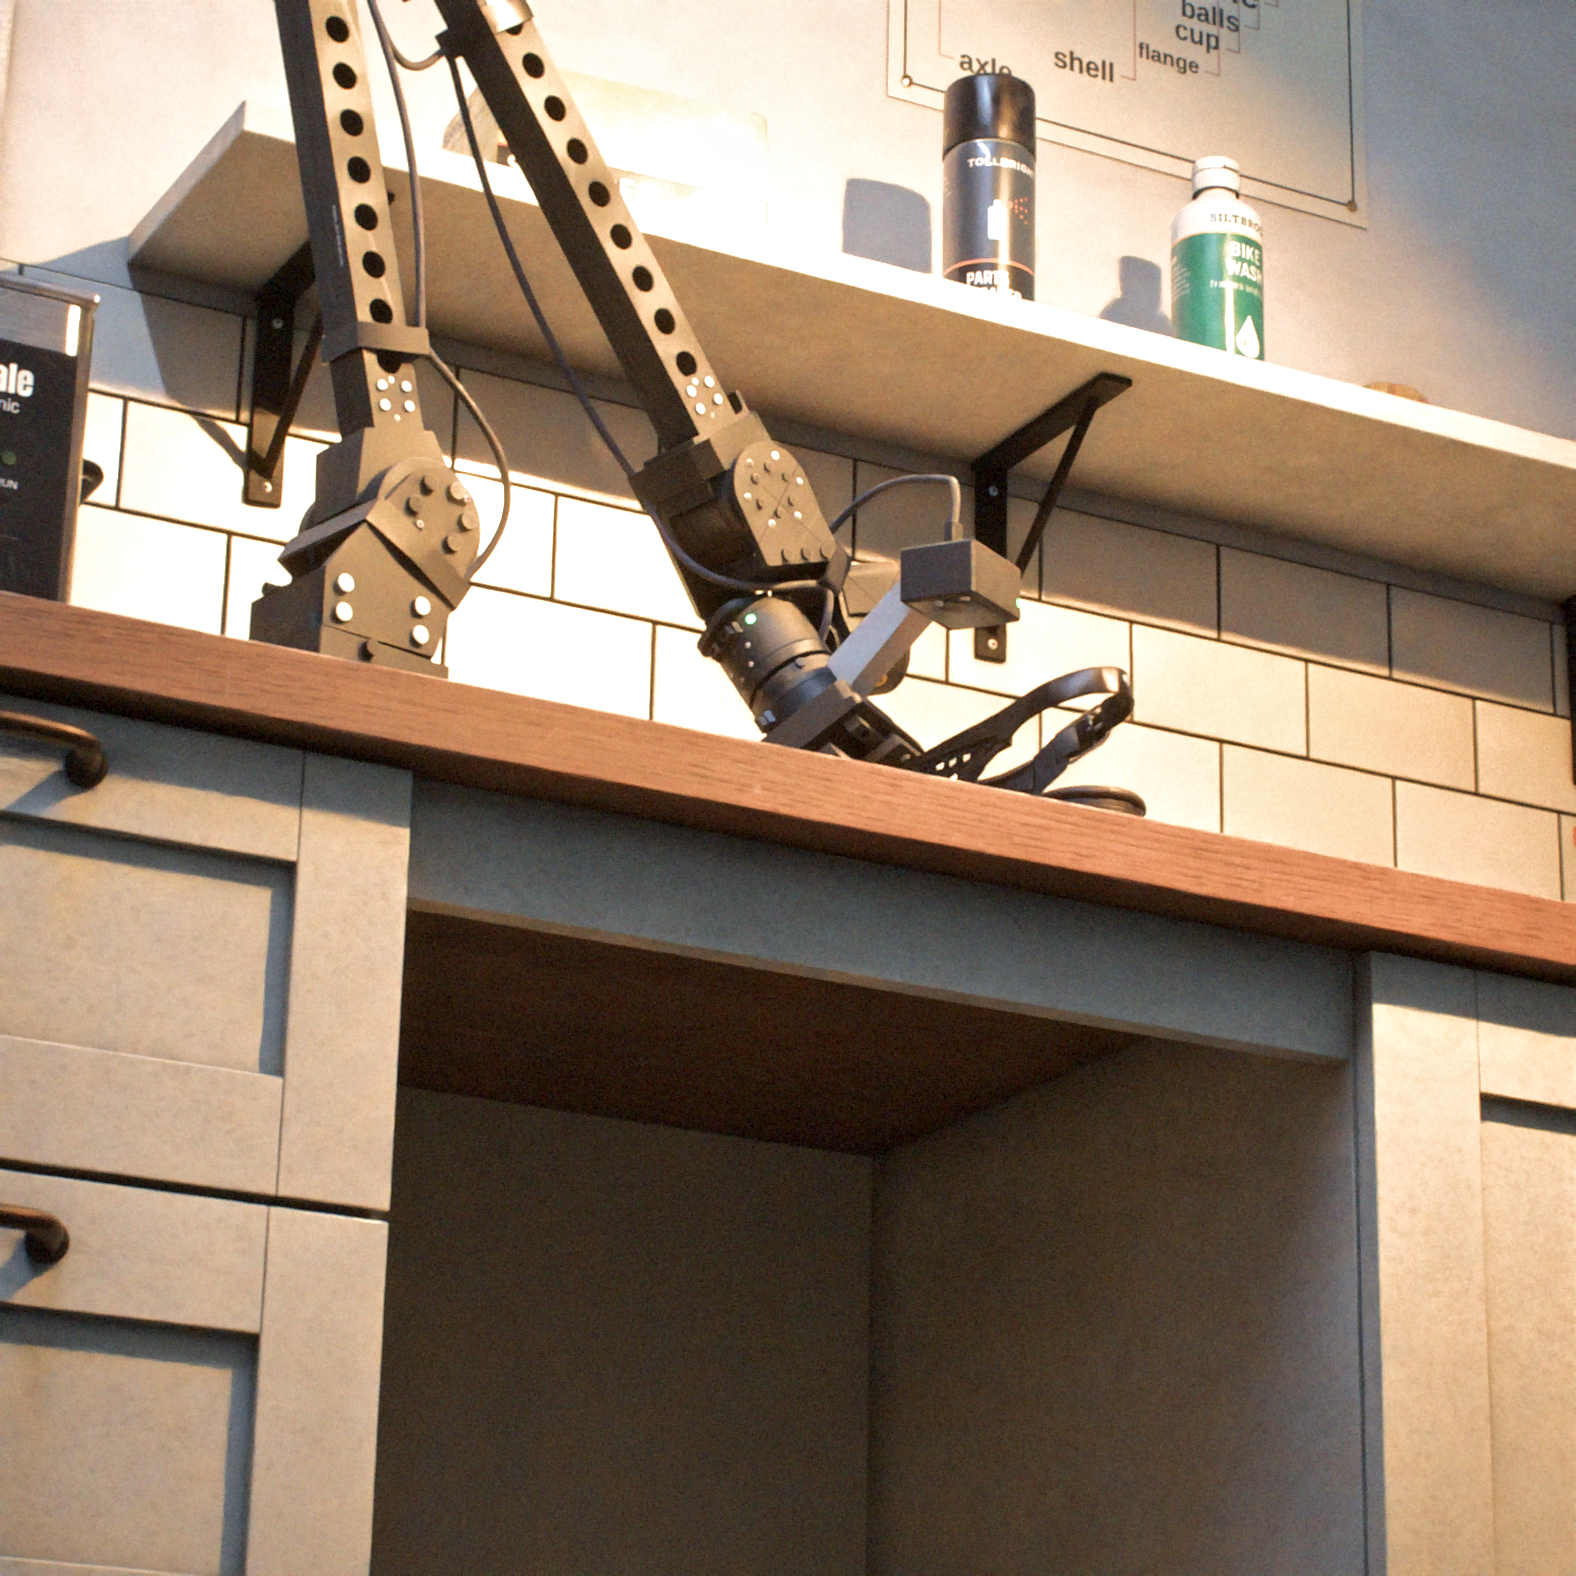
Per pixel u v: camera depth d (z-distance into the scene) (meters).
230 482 2.706
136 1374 1.912
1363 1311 2.256
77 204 2.722
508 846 2.094
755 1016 2.469
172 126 2.772
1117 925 2.256
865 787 2.157
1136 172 3.155
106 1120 1.932
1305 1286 2.305
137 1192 1.929
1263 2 3.263
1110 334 2.826
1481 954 2.329
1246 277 2.979
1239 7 3.250
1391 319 3.234
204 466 2.701
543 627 2.786
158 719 2.011
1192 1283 2.406
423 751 2.047
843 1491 2.694
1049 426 2.926
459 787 2.091
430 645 2.229
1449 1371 2.252
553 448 2.830
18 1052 1.921
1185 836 2.245
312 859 2.020
